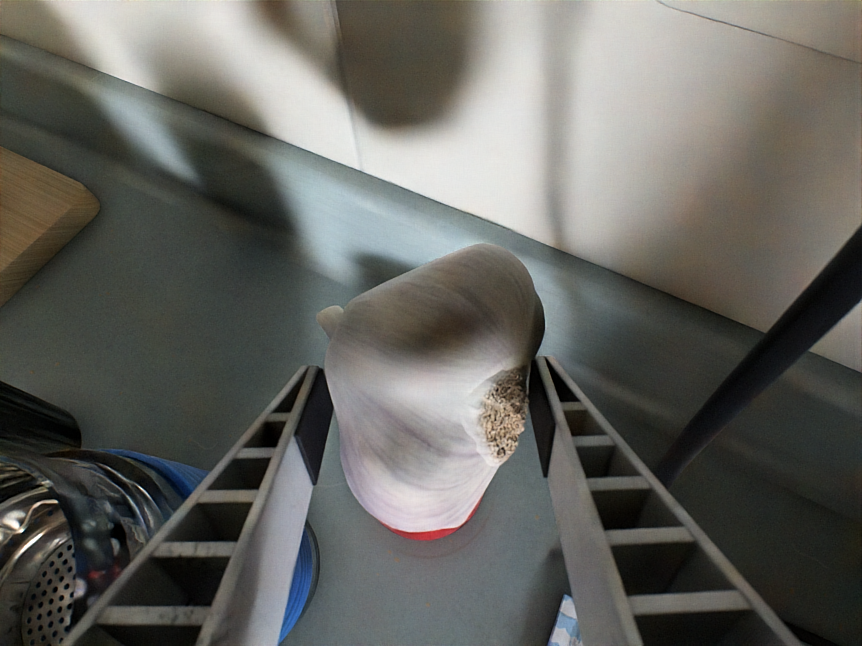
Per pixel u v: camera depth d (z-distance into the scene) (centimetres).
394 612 22.2
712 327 20.4
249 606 6.4
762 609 5.3
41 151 37.3
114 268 31.7
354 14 16.8
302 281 31.3
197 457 25.6
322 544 23.6
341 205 25.4
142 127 29.1
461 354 8.4
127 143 32.4
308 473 9.2
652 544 6.2
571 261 22.1
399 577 22.9
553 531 24.0
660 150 15.6
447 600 22.5
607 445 7.8
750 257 17.4
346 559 23.3
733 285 19.0
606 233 20.1
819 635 21.7
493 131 18.4
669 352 22.2
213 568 6.6
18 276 30.3
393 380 8.6
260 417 8.8
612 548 6.3
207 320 29.8
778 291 18.1
